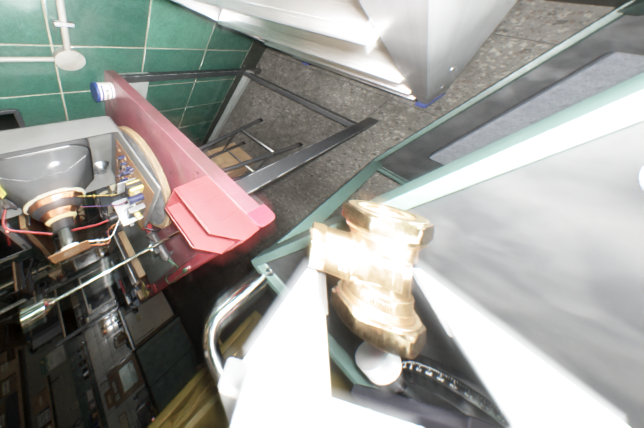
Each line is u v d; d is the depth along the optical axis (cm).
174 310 407.3
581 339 13.2
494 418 16.0
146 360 340.1
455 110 51.3
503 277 15.1
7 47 52.6
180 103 106.7
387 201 18.1
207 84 106.6
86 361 349.4
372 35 11.7
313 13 13.5
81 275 254.6
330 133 95.9
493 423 15.8
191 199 33.7
